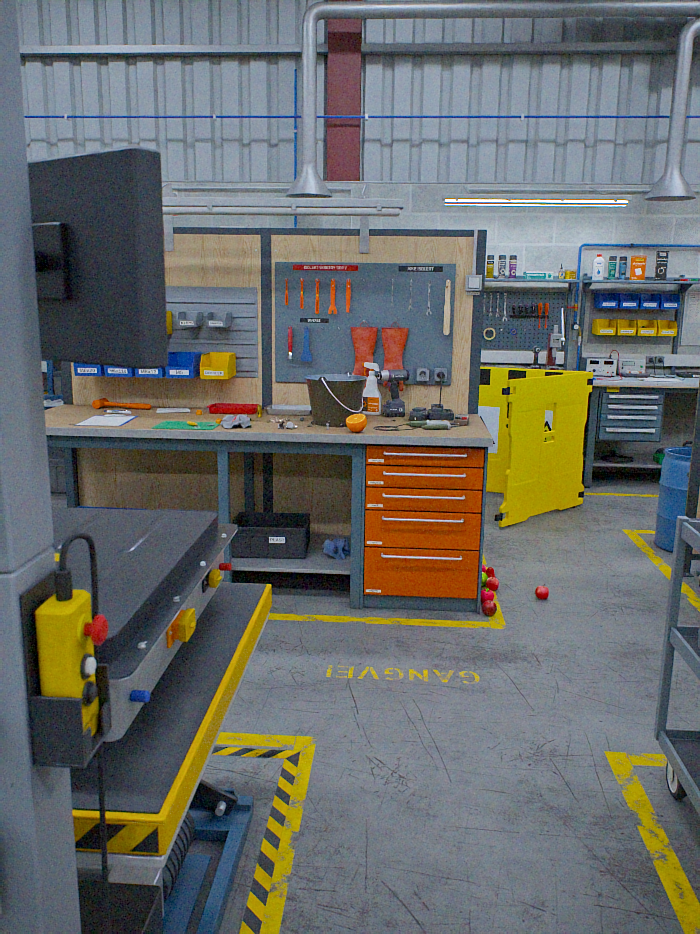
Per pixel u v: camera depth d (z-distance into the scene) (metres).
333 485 4.538
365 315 4.306
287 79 6.718
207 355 4.352
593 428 6.394
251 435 3.723
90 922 1.734
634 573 4.492
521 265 6.803
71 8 6.751
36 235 1.054
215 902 1.940
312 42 6.213
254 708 2.967
